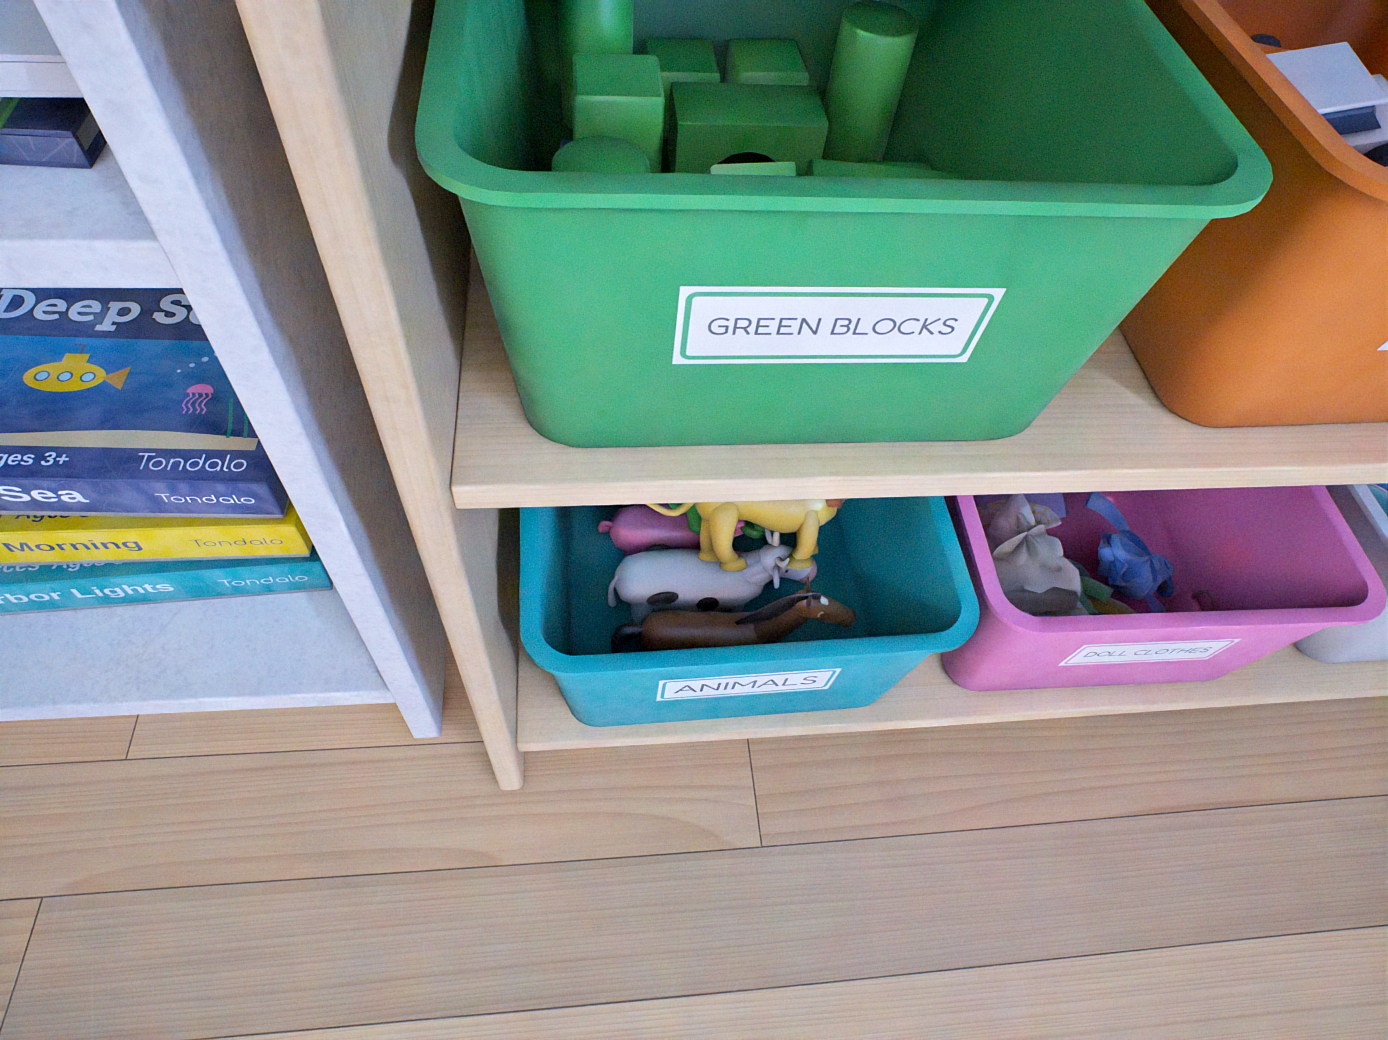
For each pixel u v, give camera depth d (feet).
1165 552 2.112
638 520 1.847
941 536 1.592
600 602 1.907
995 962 1.747
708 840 1.841
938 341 0.931
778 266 0.815
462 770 1.882
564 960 1.686
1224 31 0.962
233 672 1.724
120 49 0.678
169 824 1.765
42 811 1.758
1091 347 0.970
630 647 1.852
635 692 1.564
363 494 1.335
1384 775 2.051
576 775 1.897
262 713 1.914
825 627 1.918
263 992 1.611
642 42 1.475
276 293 0.980
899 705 1.840
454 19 0.837
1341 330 0.998
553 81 1.495
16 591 1.675
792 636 1.899
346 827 1.793
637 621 1.818
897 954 1.742
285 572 1.754
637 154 1.019
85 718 1.874
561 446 1.071
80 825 1.750
